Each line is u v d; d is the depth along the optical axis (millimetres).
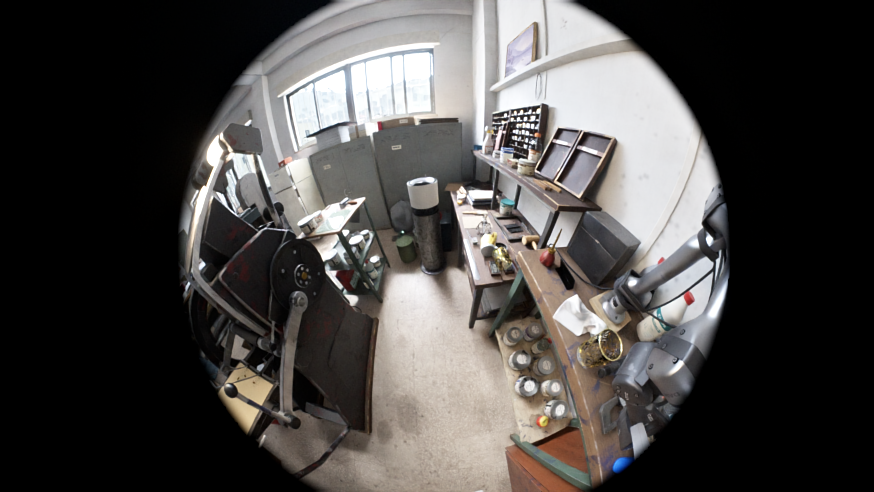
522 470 227
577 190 539
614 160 375
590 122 414
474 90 1463
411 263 1803
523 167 705
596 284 411
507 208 1168
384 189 1924
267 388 183
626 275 272
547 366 701
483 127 1491
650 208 268
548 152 713
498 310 1131
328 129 1222
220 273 126
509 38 554
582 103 401
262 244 305
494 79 1078
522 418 539
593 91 306
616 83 182
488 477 324
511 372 772
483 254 869
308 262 529
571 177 570
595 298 369
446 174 1910
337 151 1428
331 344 610
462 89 1511
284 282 380
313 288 547
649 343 79
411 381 894
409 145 1591
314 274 568
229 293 158
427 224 1278
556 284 447
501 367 965
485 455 467
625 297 270
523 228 1090
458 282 1595
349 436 478
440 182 1976
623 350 237
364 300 1411
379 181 1837
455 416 707
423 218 1235
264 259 312
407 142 1562
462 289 1530
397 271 1710
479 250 917
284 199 1527
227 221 164
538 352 788
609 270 355
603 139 381
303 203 1729
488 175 1924
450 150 1700
